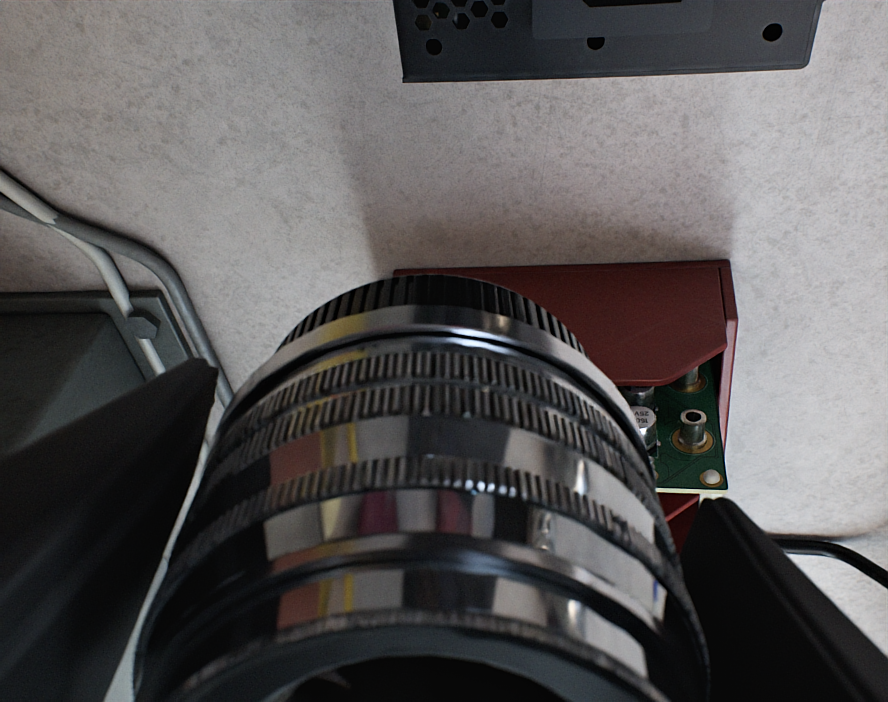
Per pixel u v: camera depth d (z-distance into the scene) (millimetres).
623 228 280
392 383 72
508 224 285
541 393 75
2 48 269
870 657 62
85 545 55
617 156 262
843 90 239
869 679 59
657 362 252
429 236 293
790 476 351
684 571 84
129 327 333
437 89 256
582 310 274
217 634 57
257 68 260
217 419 380
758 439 339
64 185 302
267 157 281
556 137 261
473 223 287
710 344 254
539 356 81
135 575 70
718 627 75
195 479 414
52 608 53
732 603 74
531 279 289
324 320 93
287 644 53
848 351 302
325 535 58
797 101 243
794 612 66
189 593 62
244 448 73
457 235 291
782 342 303
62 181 300
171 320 335
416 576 55
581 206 276
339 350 80
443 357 76
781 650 66
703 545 82
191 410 72
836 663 61
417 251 298
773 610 68
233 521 63
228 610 59
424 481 60
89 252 312
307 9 245
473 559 57
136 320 330
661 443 247
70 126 284
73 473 55
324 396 73
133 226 310
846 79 237
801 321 296
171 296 322
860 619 412
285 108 268
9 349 324
